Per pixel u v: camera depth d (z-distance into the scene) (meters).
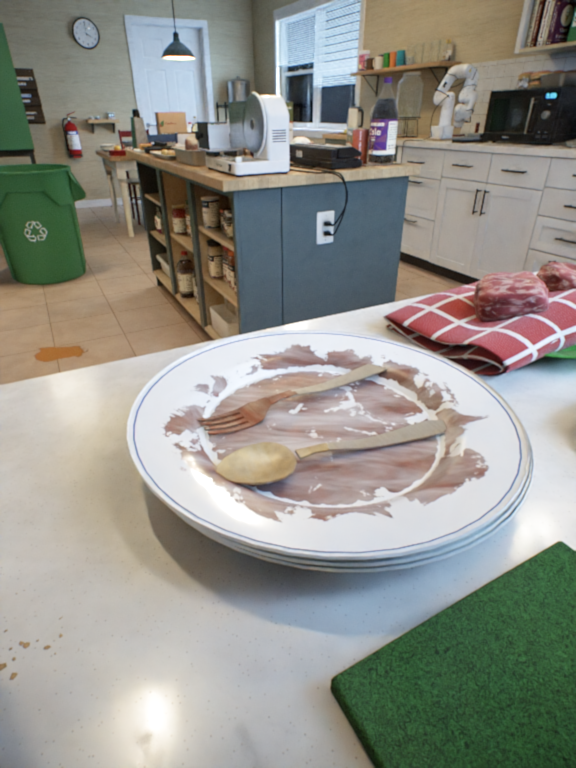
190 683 0.203
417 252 3.684
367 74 4.369
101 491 0.306
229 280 2.200
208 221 2.208
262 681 0.203
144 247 4.528
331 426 0.338
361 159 2.077
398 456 0.309
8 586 0.246
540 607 0.222
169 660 0.211
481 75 3.541
